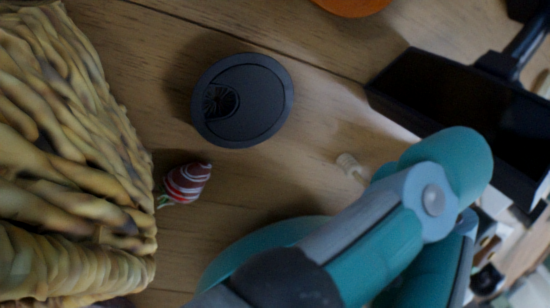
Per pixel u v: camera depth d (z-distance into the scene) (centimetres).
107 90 26.3
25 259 8.0
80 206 13.1
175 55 28.9
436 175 5.3
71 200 12.8
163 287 40.3
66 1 26.6
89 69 23.5
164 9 27.5
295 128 32.6
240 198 35.3
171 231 36.3
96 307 36.2
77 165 15.4
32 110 13.8
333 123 32.9
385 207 5.1
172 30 28.1
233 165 33.5
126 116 29.4
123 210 18.4
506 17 30.5
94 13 27.1
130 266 14.4
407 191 5.1
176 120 31.1
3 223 9.0
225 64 27.3
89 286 11.2
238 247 30.8
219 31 29.0
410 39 30.3
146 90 29.8
